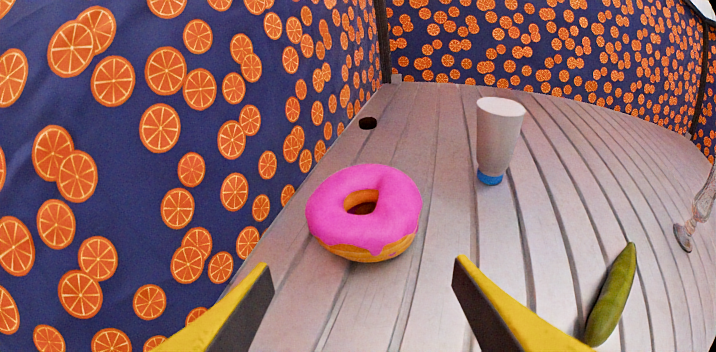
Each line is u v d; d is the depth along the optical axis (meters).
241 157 0.235
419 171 0.342
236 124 0.222
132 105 0.118
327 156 0.408
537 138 0.375
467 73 0.647
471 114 0.483
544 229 0.218
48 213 0.060
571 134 0.373
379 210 0.189
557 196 0.253
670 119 0.308
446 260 0.219
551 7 0.410
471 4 0.515
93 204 0.095
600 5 0.310
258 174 0.263
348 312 0.190
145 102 0.127
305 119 0.345
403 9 0.594
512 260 0.200
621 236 0.168
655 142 0.292
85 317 0.072
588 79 0.472
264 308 0.083
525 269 0.199
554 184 0.272
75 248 0.078
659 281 0.092
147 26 0.110
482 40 0.568
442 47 0.627
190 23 0.145
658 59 0.250
